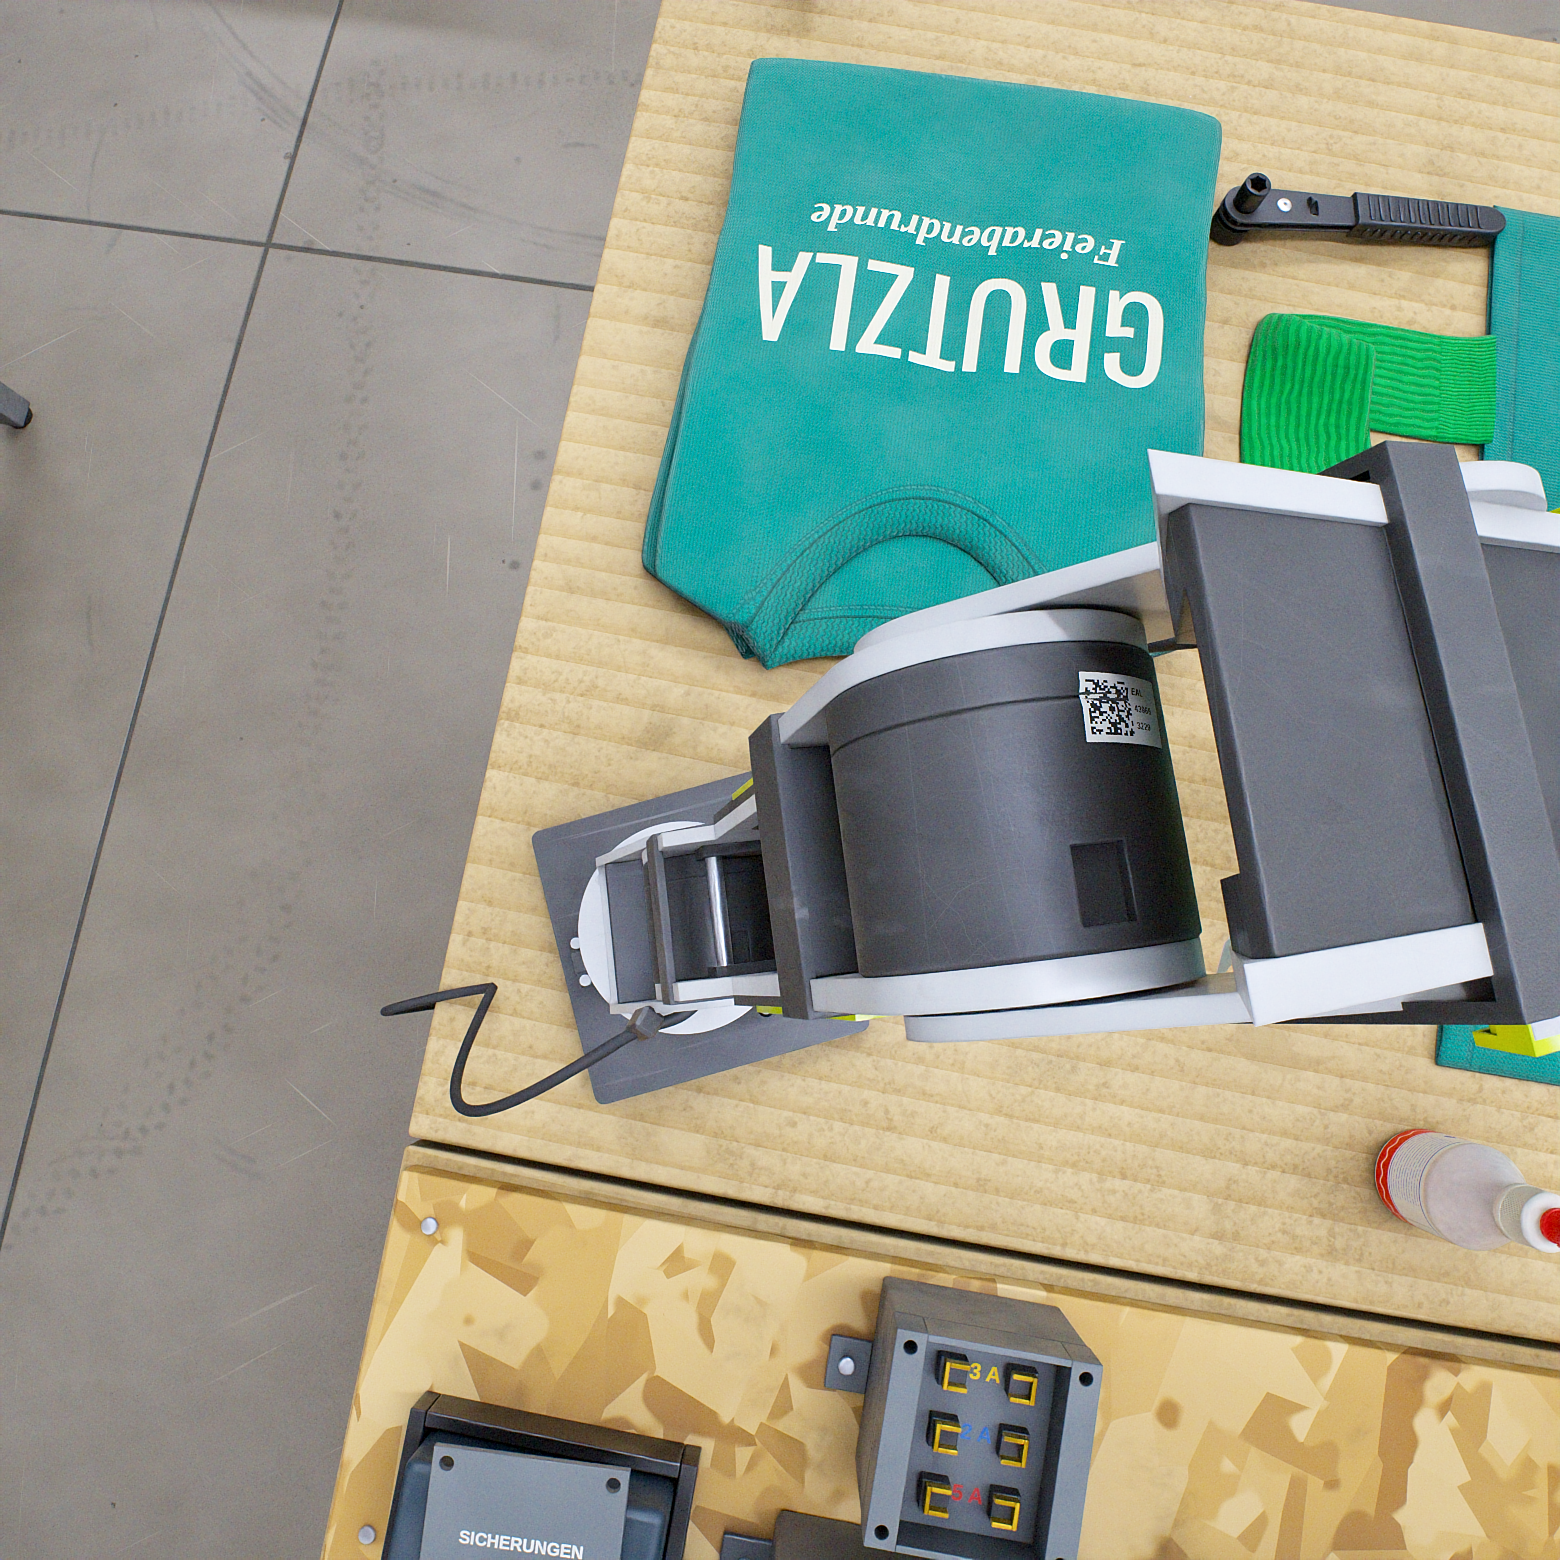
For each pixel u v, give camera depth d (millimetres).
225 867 1450
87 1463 1330
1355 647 126
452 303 1578
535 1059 562
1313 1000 109
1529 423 603
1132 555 158
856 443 576
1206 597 116
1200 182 593
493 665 1488
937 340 590
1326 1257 538
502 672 1486
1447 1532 500
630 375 623
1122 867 163
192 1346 1351
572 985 552
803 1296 524
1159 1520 504
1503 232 620
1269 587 121
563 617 601
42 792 1472
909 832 168
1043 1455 459
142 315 1587
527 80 1638
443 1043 564
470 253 1591
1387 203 608
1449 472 135
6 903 1448
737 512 573
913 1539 441
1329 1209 542
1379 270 625
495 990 553
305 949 1430
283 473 1541
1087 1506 506
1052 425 576
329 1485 1322
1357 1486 504
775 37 658
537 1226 532
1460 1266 536
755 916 414
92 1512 1321
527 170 1612
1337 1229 540
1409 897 121
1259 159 638
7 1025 1422
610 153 1613
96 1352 1352
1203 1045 556
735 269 590
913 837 167
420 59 1648
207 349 1575
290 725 1480
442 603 1504
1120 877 164
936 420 580
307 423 1552
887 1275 525
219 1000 1422
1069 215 597
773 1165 551
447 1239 531
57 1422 1339
